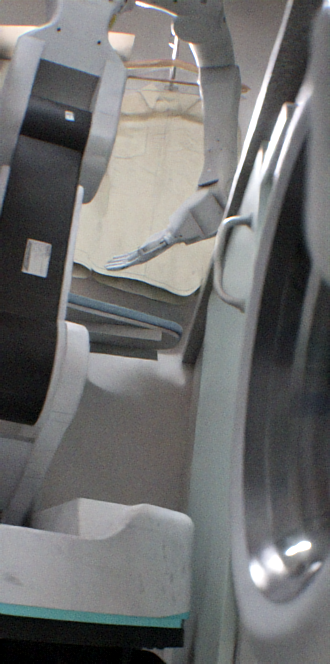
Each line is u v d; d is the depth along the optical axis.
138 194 1.640
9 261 0.855
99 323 1.418
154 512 0.807
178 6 1.065
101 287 1.711
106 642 0.746
